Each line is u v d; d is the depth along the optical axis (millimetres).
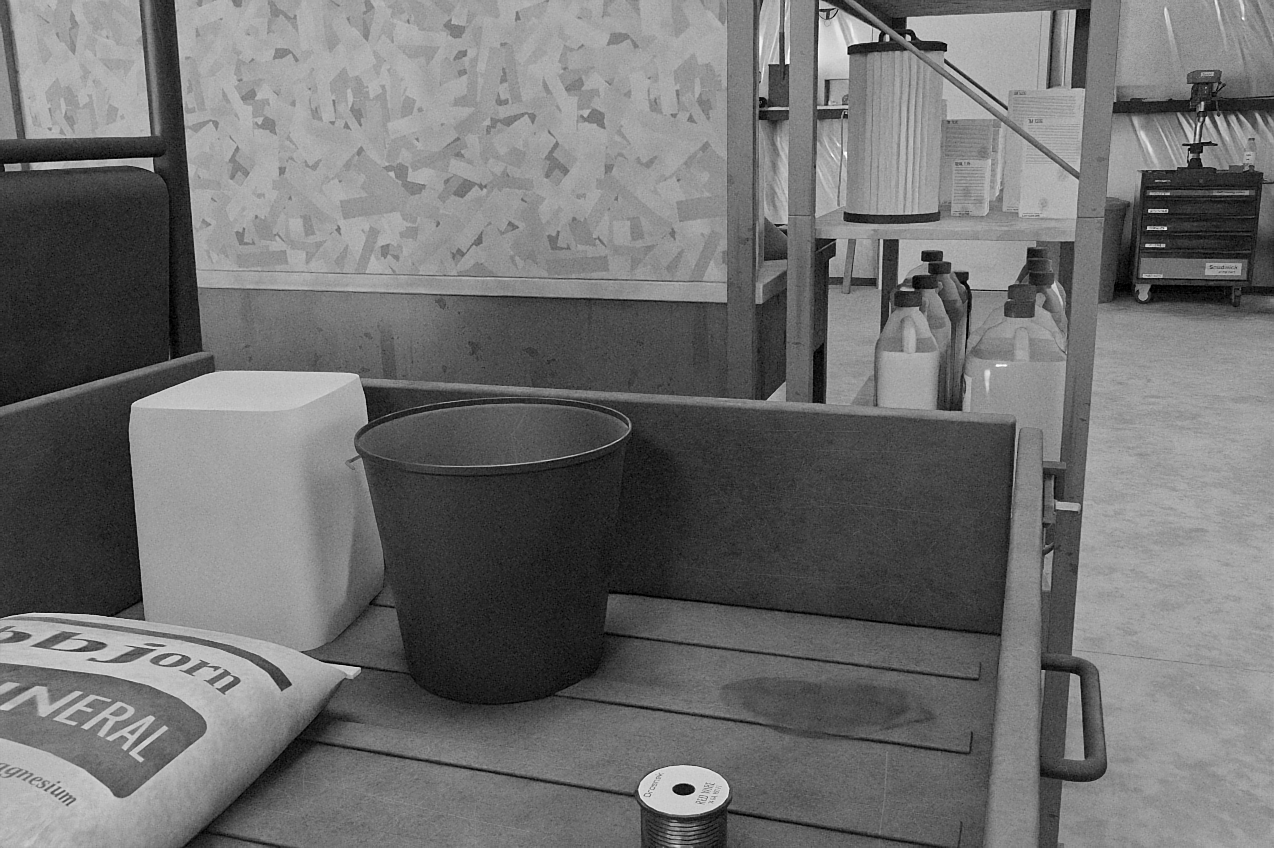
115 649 1016
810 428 1300
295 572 1254
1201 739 2204
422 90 1877
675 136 1765
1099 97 1579
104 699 920
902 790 996
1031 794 557
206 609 1278
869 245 8337
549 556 1113
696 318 1826
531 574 1111
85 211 1382
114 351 1472
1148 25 7458
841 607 1338
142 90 2044
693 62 1730
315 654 1267
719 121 1738
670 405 1346
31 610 1270
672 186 1784
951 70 7705
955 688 1173
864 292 8038
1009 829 529
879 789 998
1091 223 1619
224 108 2000
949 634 1296
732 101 1706
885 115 1791
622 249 1833
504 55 1820
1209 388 5027
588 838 937
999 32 7561
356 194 1958
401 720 1130
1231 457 4010
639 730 1103
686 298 1818
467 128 1868
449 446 1309
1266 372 5316
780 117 8125
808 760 1046
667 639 1289
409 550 1121
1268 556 3108
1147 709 2319
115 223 1431
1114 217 7197
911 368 1887
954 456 1257
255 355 2104
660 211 1799
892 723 1099
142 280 1495
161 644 1031
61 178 1361
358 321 2020
